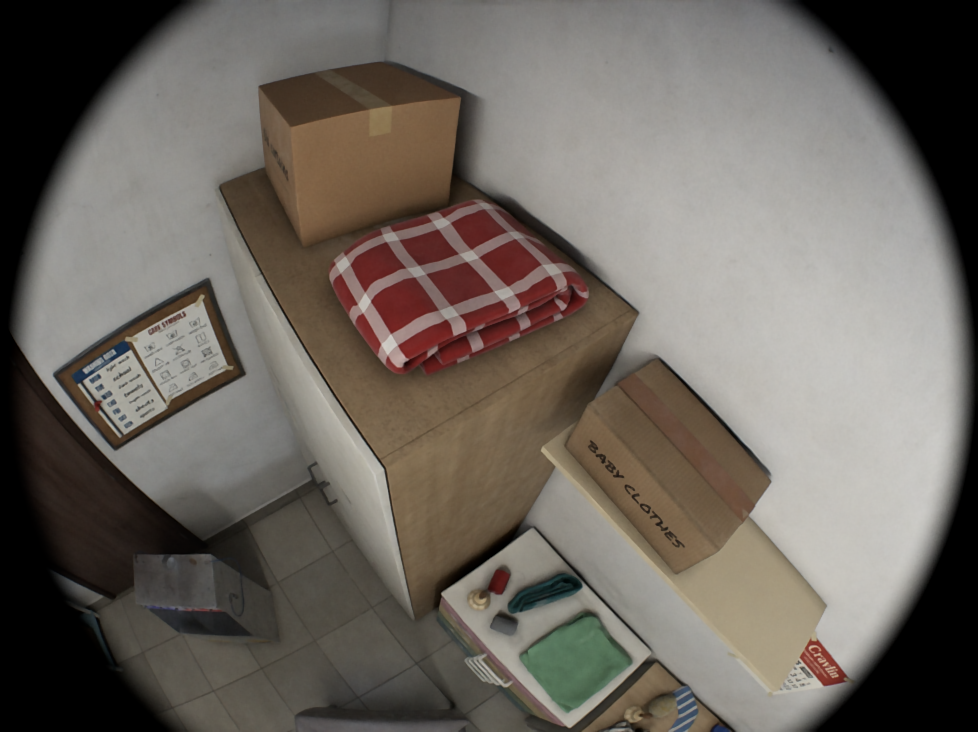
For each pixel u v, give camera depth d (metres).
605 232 0.814
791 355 0.602
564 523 1.482
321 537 2.337
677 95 0.546
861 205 0.396
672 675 1.356
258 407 1.768
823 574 0.660
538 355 0.724
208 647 1.736
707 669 1.145
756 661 0.594
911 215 0.330
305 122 0.623
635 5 0.489
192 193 0.962
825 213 0.452
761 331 0.635
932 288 0.340
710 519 0.630
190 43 0.626
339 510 1.785
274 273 0.766
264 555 2.191
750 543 0.760
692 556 0.655
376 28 0.954
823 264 0.491
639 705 1.250
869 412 0.500
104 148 0.644
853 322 0.482
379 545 1.058
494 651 1.338
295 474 2.318
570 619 1.441
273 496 2.307
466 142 0.992
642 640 1.421
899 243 0.366
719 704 1.164
